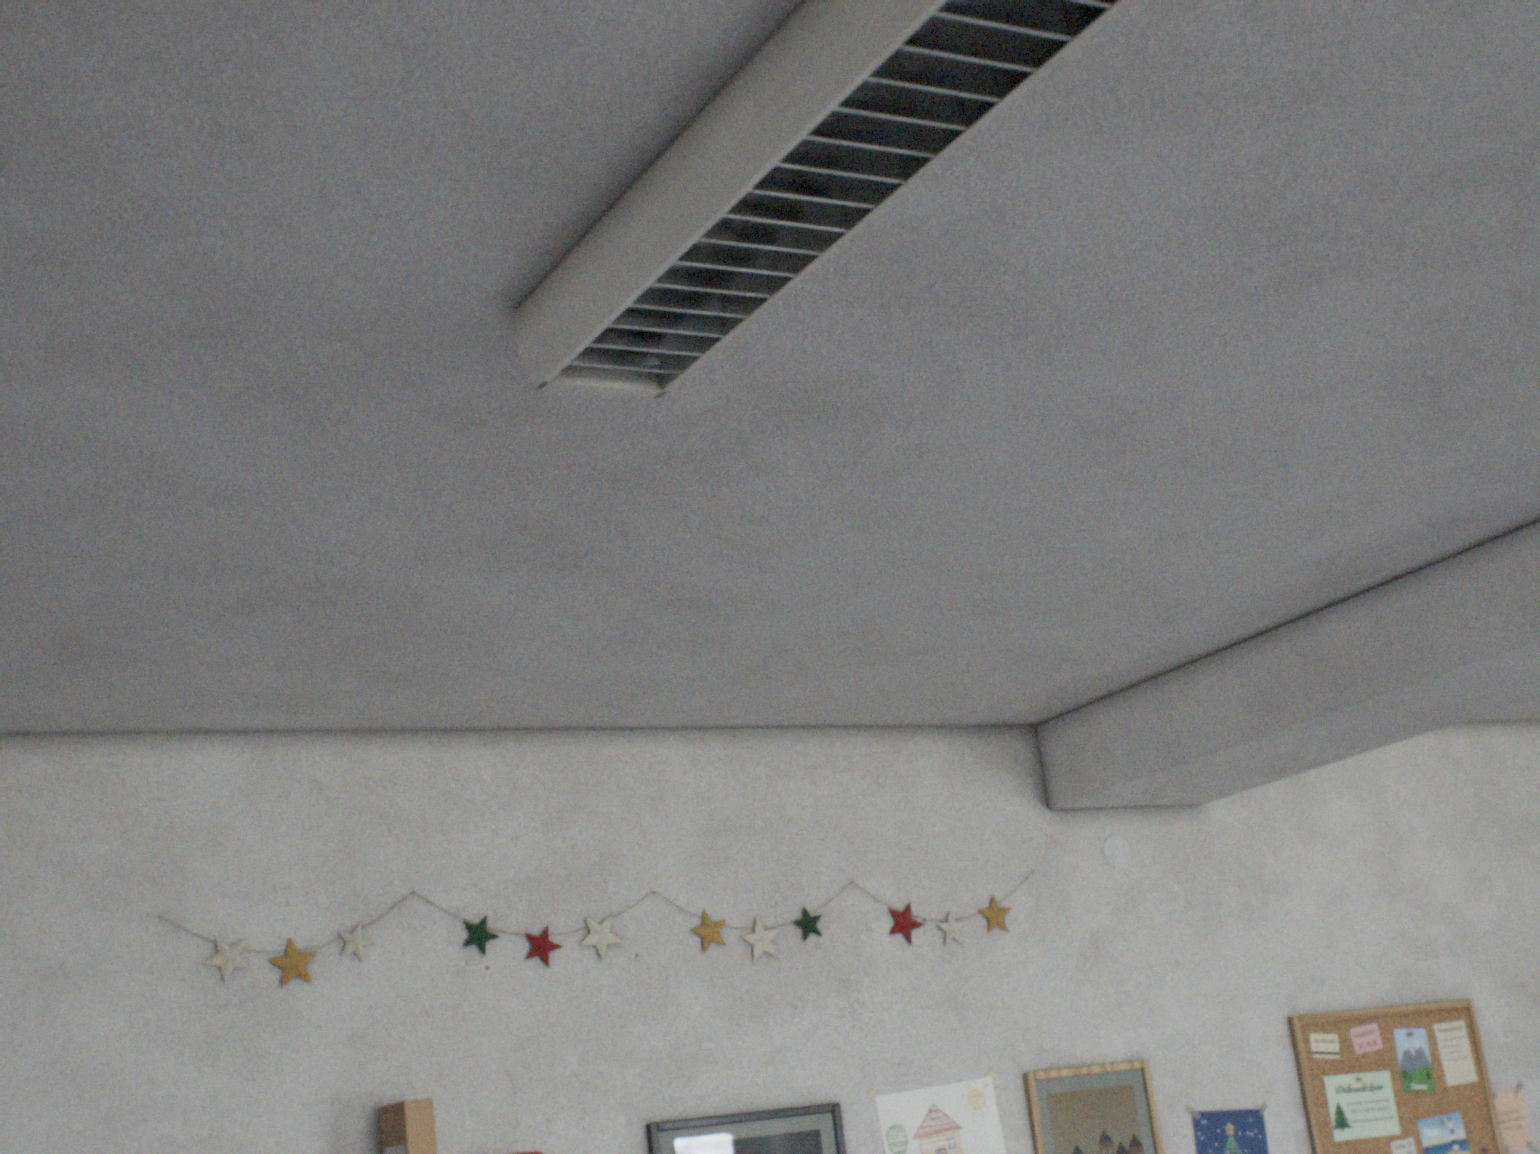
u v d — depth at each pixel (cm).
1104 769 465.4
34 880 372.6
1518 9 189.4
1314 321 258.5
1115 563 357.5
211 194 192.9
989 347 253.6
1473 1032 523.2
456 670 373.0
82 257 201.9
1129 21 183.0
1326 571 380.8
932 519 319.6
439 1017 400.2
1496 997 532.3
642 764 436.9
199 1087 375.4
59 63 168.8
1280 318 256.2
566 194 201.5
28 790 376.8
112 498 267.0
